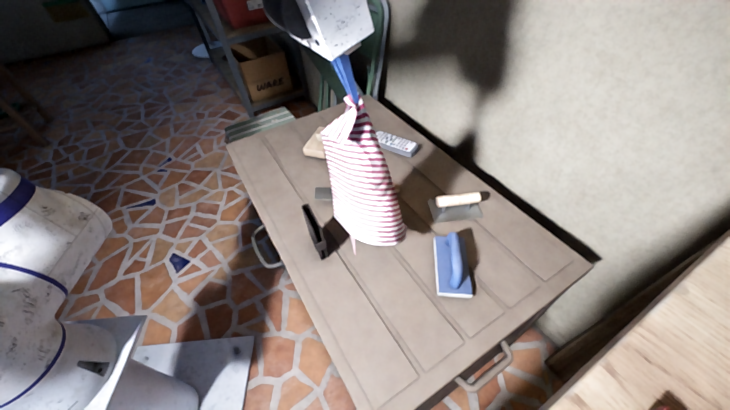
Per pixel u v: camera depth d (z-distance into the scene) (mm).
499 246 680
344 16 291
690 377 205
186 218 1527
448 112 1020
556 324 1010
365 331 567
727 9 436
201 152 1885
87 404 591
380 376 516
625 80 571
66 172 1812
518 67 740
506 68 769
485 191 794
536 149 793
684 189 565
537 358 1031
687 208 573
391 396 496
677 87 514
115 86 2542
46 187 1730
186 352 1084
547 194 823
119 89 2500
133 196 1648
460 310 585
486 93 854
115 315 1203
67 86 2578
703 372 206
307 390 999
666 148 561
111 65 2831
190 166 1797
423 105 1119
